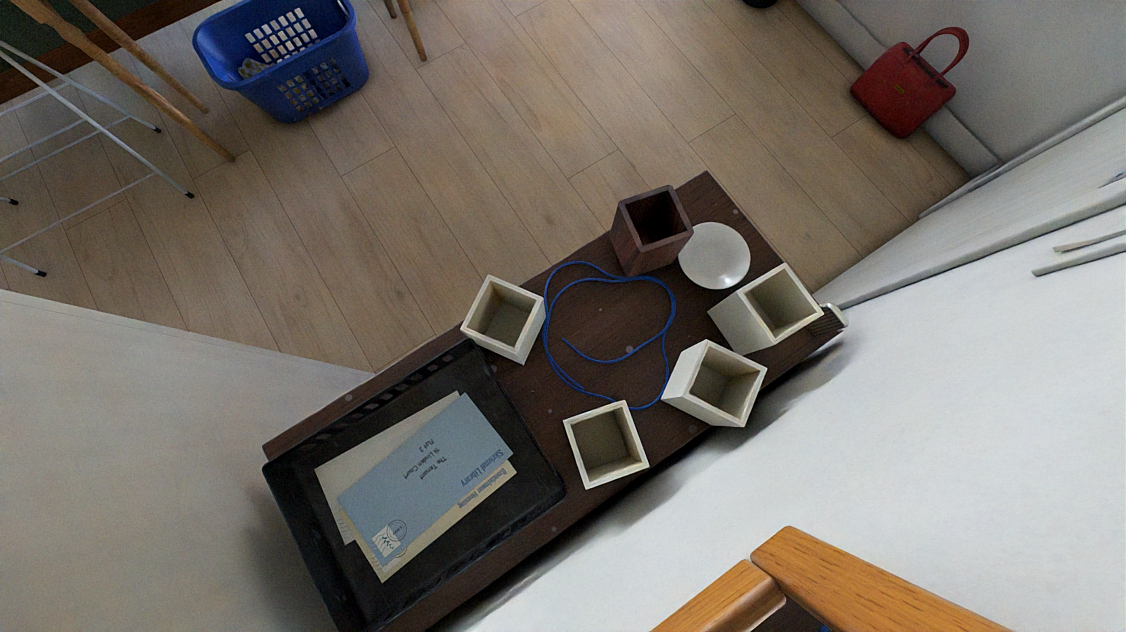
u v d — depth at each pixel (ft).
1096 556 0.464
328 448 1.815
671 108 5.282
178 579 1.346
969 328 1.230
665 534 1.225
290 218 4.952
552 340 1.934
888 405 1.101
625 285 1.994
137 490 1.393
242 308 4.701
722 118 5.245
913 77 4.629
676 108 5.281
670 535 1.197
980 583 0.517
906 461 0.834
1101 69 3.746
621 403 1.541
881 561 0.643
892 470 0.835
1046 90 4.115
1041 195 2.213
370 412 1.832
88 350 1.527
